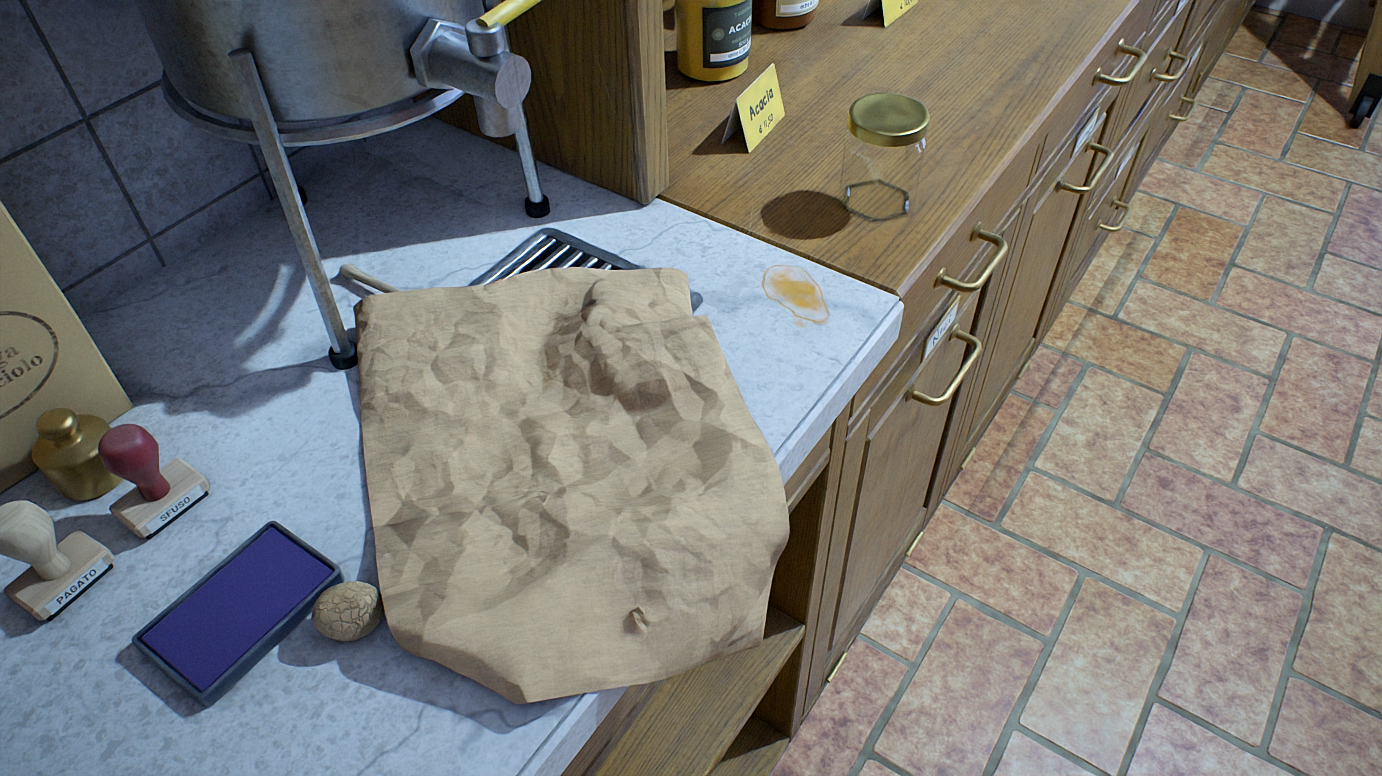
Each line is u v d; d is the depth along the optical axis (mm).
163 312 716
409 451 615
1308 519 1655
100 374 619
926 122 727
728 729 996
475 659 494
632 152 766
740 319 702
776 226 776
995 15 1013
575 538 550
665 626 539
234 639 521
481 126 576
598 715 527
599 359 649
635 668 522
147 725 500
